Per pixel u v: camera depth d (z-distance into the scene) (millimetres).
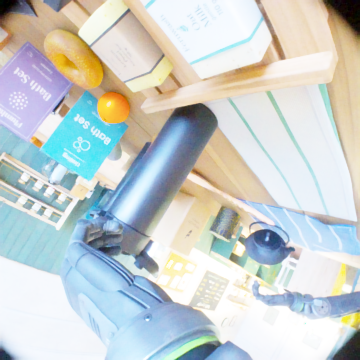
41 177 1973
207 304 4302
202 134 265
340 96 159
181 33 135
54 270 2199
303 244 591
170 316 93
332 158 224
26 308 2077
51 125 1556
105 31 169
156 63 193
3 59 1329
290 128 223
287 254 567
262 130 253
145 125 435
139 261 262
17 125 369
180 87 237
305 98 178
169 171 249
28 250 2000
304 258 2935
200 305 4141
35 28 297
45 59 375
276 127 234
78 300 128
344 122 178
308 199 340
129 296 111
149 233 251
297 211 415
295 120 208
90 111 433
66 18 245
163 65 199
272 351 4908
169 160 250
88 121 434
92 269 124
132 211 237
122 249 233
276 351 4850
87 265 126
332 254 534
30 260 2024
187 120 260
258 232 618
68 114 409
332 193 283
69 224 2235
